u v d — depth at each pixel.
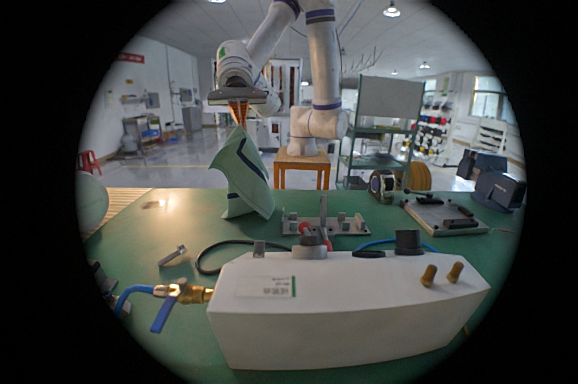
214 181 2.800
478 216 0.493
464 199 0.594
